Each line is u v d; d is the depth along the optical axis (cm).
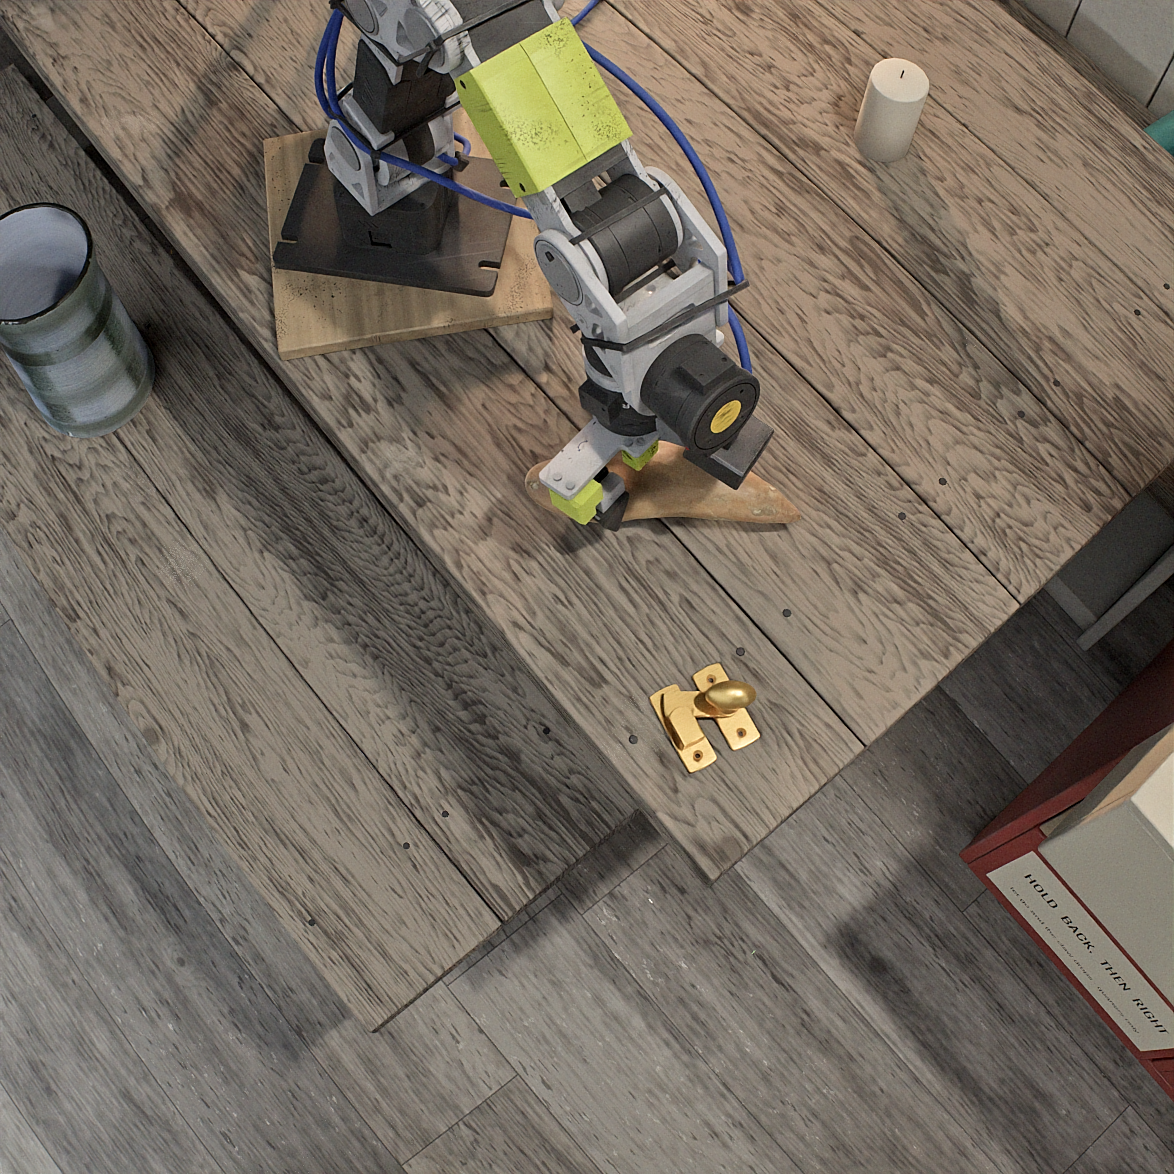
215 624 125.4
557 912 160.8
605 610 95.5
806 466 100.0
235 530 129.0
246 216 107.3
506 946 159.2
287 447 132.3
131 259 140.3
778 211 108.5
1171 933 92.5
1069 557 97.9
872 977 158.5
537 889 117.3
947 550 97.8
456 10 66.5
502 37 68.5
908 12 117.6
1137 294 106.8
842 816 165.8
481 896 118.0
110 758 166.1
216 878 161.1
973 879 163.1
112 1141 148.4
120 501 129.8
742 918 161.0
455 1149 150.1
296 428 133.1
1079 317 105.7
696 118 111.9
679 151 110.5
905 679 94.2
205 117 111.2
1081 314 105.8
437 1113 151.6
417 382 101.8
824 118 112.3
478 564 96.6
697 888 162.2
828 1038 155.7
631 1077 153.7
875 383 102.8
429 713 122.8
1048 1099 152.9
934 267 106.9
